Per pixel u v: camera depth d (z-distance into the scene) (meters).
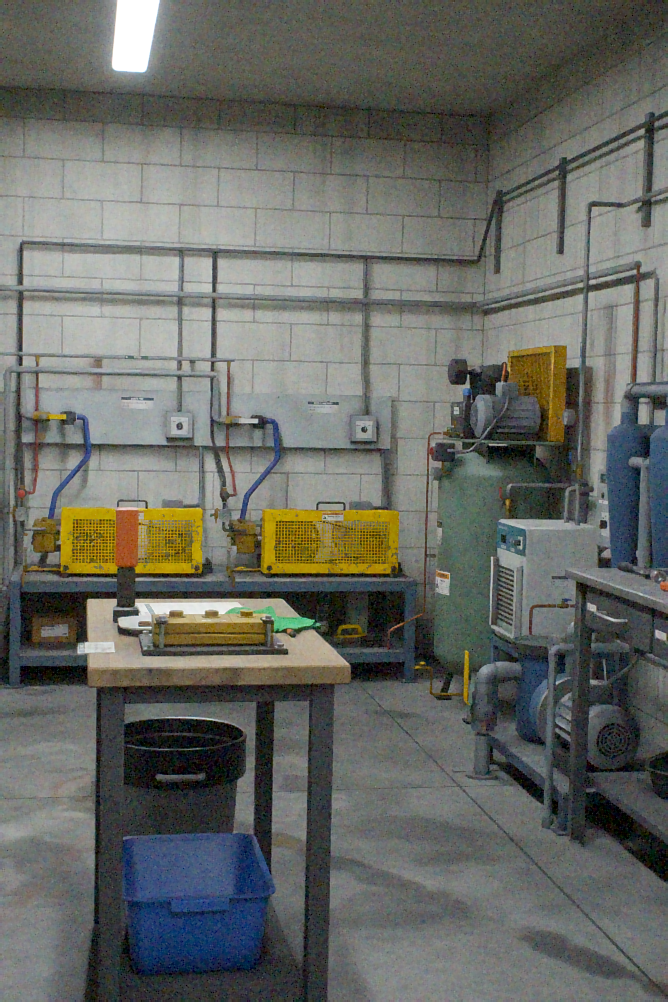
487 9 5.589
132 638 3.016
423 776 5.191
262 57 6.436
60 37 6.165
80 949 3.471
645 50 5.506
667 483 4.685
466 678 5.161
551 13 5.624
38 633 6.978
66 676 6.939
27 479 7.300
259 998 2.815
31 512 7.316
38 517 7.324
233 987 2.804
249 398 7.419
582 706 4.389
